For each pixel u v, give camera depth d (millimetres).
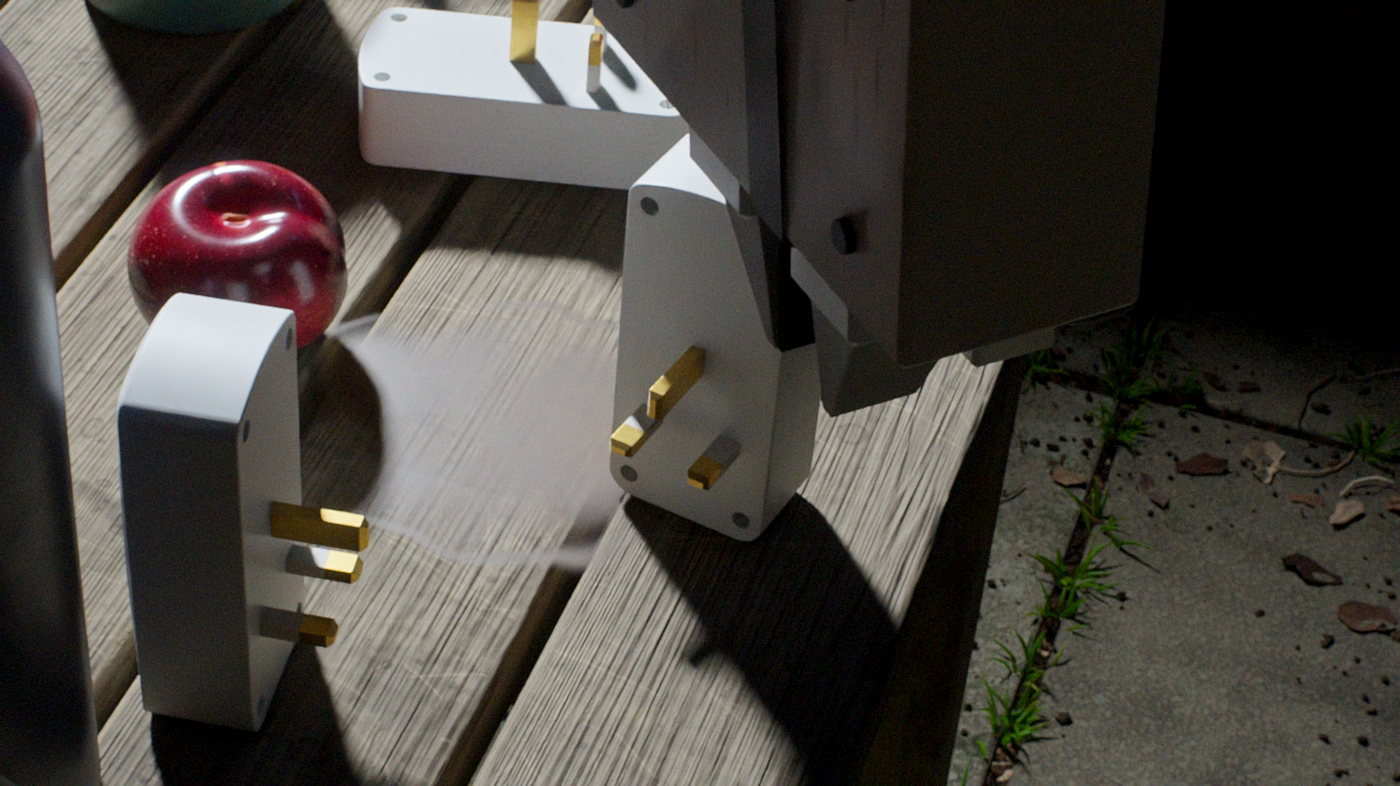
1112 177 453
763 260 531
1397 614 1820
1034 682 1758
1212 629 1797
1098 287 465
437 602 717
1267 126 2254
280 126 873
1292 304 2072
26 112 534
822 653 712
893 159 438
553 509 746
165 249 753
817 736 690
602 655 706
